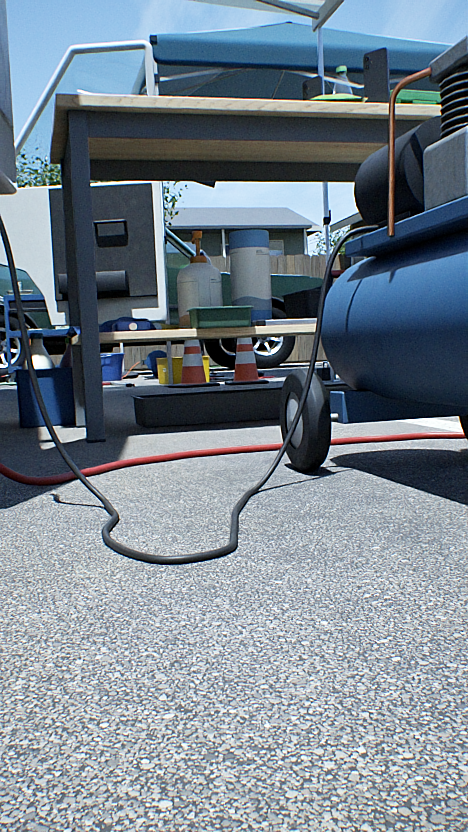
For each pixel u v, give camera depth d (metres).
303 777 0.400
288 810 0.372
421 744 0.428
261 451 1.716
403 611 0.643
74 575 0.796
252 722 0.462
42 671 0.553
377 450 1.650
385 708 0.472
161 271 5.447
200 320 2.141
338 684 0.509
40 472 1.553
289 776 0.402
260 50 5.682
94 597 0.719
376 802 0.375
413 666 0.532
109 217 5.419
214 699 0.495
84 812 0.378
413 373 1.159
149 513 1.095
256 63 5.680
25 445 2.076
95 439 2.066
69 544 0.932
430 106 2.208
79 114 2.012
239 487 1.273
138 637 0.611
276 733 0.447
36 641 0.613
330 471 1.396
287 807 0.374
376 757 0.416
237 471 1.447
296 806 0.375
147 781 0.403
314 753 0.423
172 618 0.652
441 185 1.101
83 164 2.021
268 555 0.839
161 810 0.377
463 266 0.991
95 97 1.990
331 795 0.383
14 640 0.617
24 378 2.619
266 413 2.517
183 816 0.371
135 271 5.434
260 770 0.409
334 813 0.368
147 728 0.461
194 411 2.456
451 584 0.709
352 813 0.367
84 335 2.045
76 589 0.747
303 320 2.240
